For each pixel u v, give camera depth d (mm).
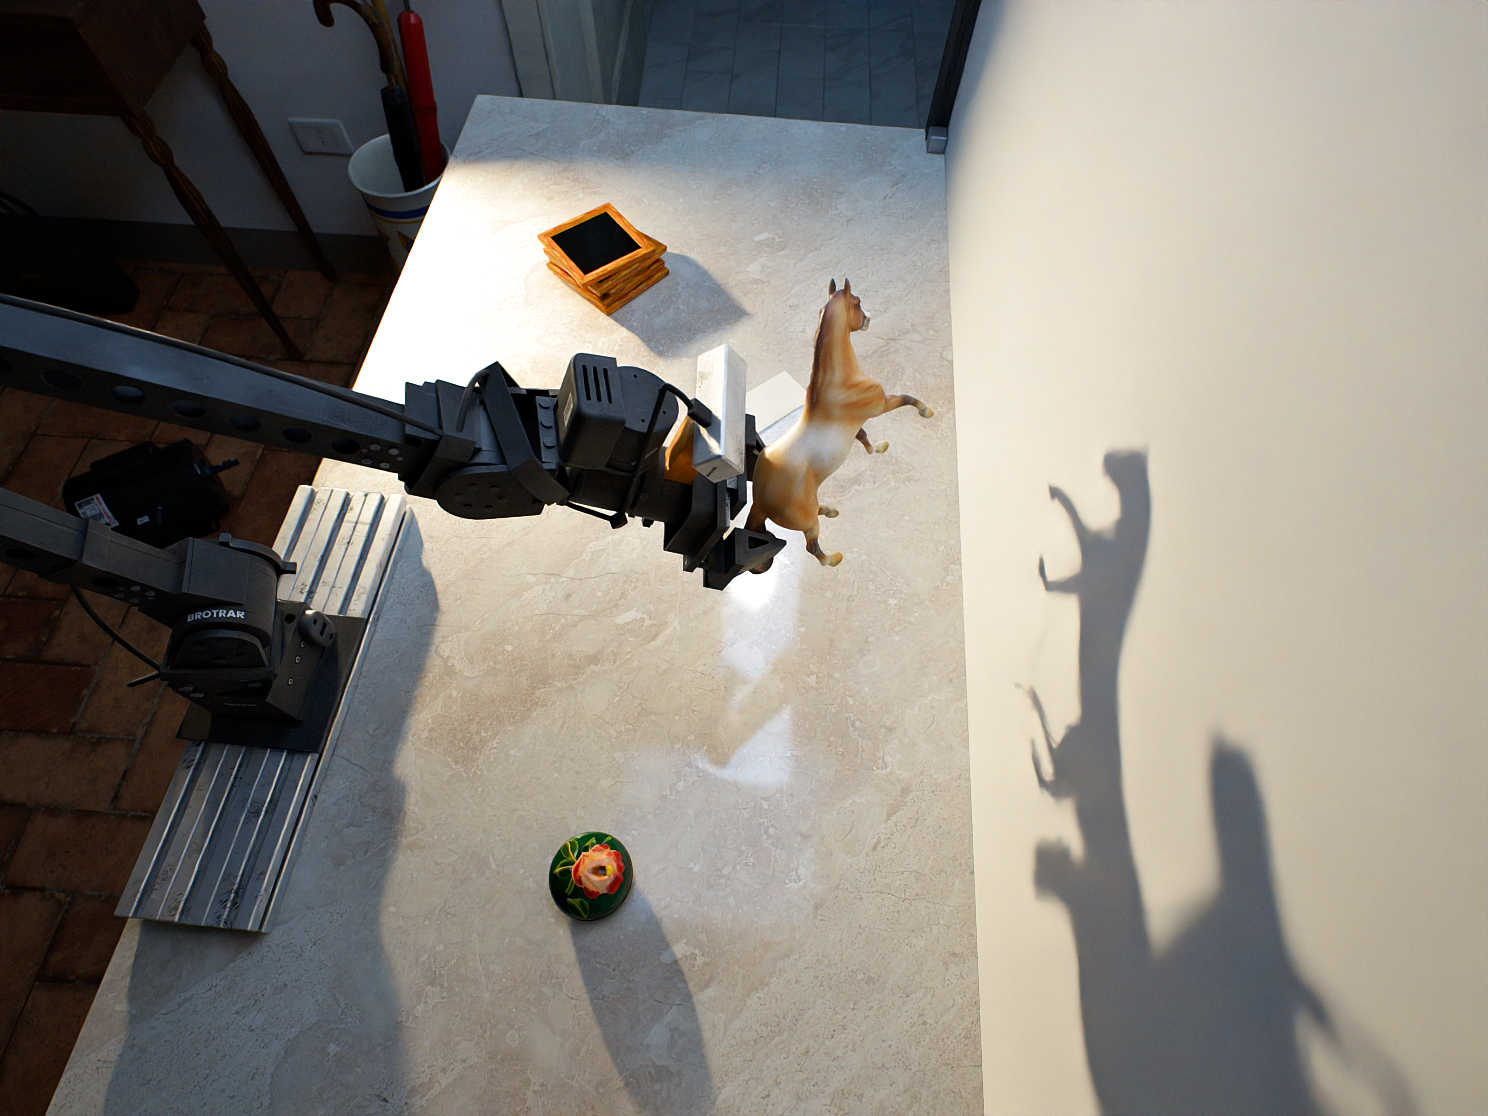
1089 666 537
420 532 914
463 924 721
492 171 1218
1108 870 482
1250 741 359
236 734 753
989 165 953
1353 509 309
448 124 1728
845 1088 667
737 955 713
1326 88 349
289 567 689
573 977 702
